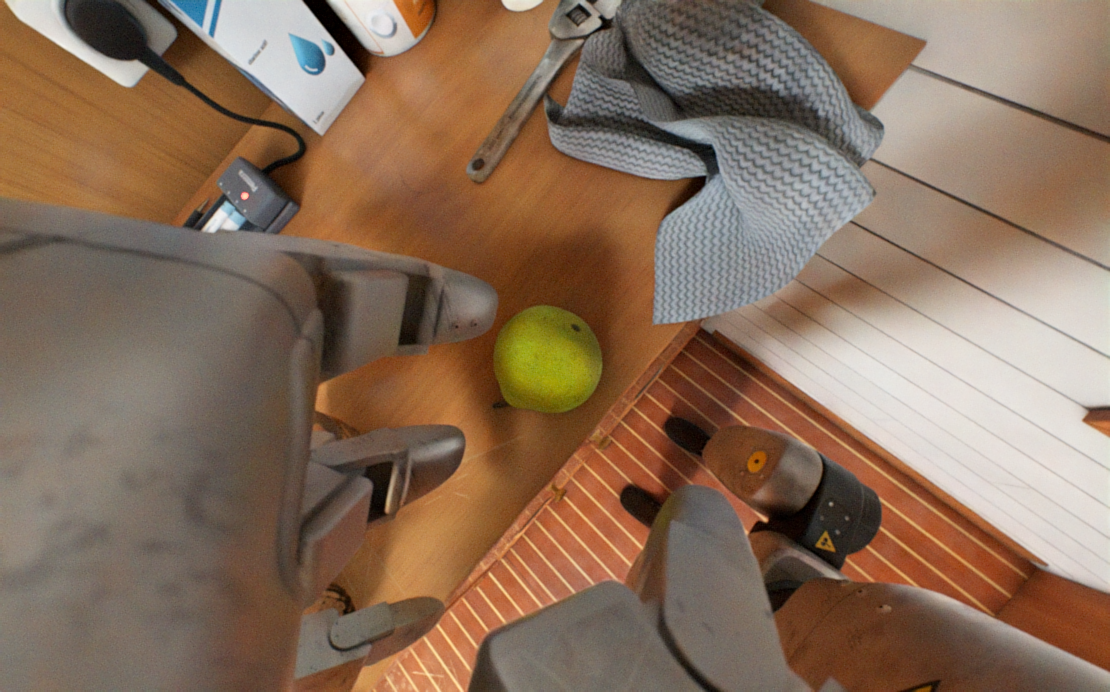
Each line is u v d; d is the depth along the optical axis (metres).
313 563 0.082
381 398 0.308
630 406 0.972
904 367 0.579
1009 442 0.549
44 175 0.336
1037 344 0.388
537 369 0.207
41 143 0.324
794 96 0.237
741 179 0.216
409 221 0.338
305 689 0.157
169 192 0.407
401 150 0.358
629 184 0.292
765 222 0.233
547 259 0.296
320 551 0.082
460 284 0.112
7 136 0.309
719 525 0.069
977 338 0.436
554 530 1.102
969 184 0.312
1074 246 0.296
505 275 0.302
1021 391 0.455
